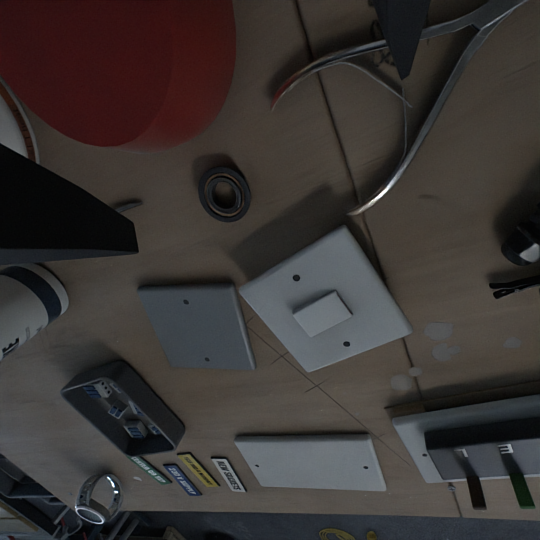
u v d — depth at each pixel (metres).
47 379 0.400
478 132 0.175
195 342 0.297
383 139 0.186
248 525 2.598
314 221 0.220
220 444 0.394
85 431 0.450
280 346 0.288
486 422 0.260
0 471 0.973
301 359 0.258
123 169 0.230
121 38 0.140
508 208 0.191
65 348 0.358
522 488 0.248
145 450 0.396
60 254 0.086
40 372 0.395
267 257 0.243
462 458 0.263
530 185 0.183
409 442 0.292
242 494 0.450
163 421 0.360
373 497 0.383
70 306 0.320
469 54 0.154
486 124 0.172
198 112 0.173
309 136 0.193
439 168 0.188
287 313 0.237
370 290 0.212
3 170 0.080
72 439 0.472
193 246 0.252
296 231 0.227
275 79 0.182
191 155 0.214
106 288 0.296
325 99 0.184
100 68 0.148
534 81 0.160
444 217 0.201
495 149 0.177
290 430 0.349
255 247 0.241
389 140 0.185
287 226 0.226
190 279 0.270
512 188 0.185
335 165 0.199
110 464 0.489
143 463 0.458
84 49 0.145
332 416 0.322
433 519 1.980
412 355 0.262
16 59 0.155
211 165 0.215
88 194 0.095
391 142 0.186
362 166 0.196
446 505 0.360
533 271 0.207
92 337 0.338
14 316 0.263
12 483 0.991
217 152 0.210
